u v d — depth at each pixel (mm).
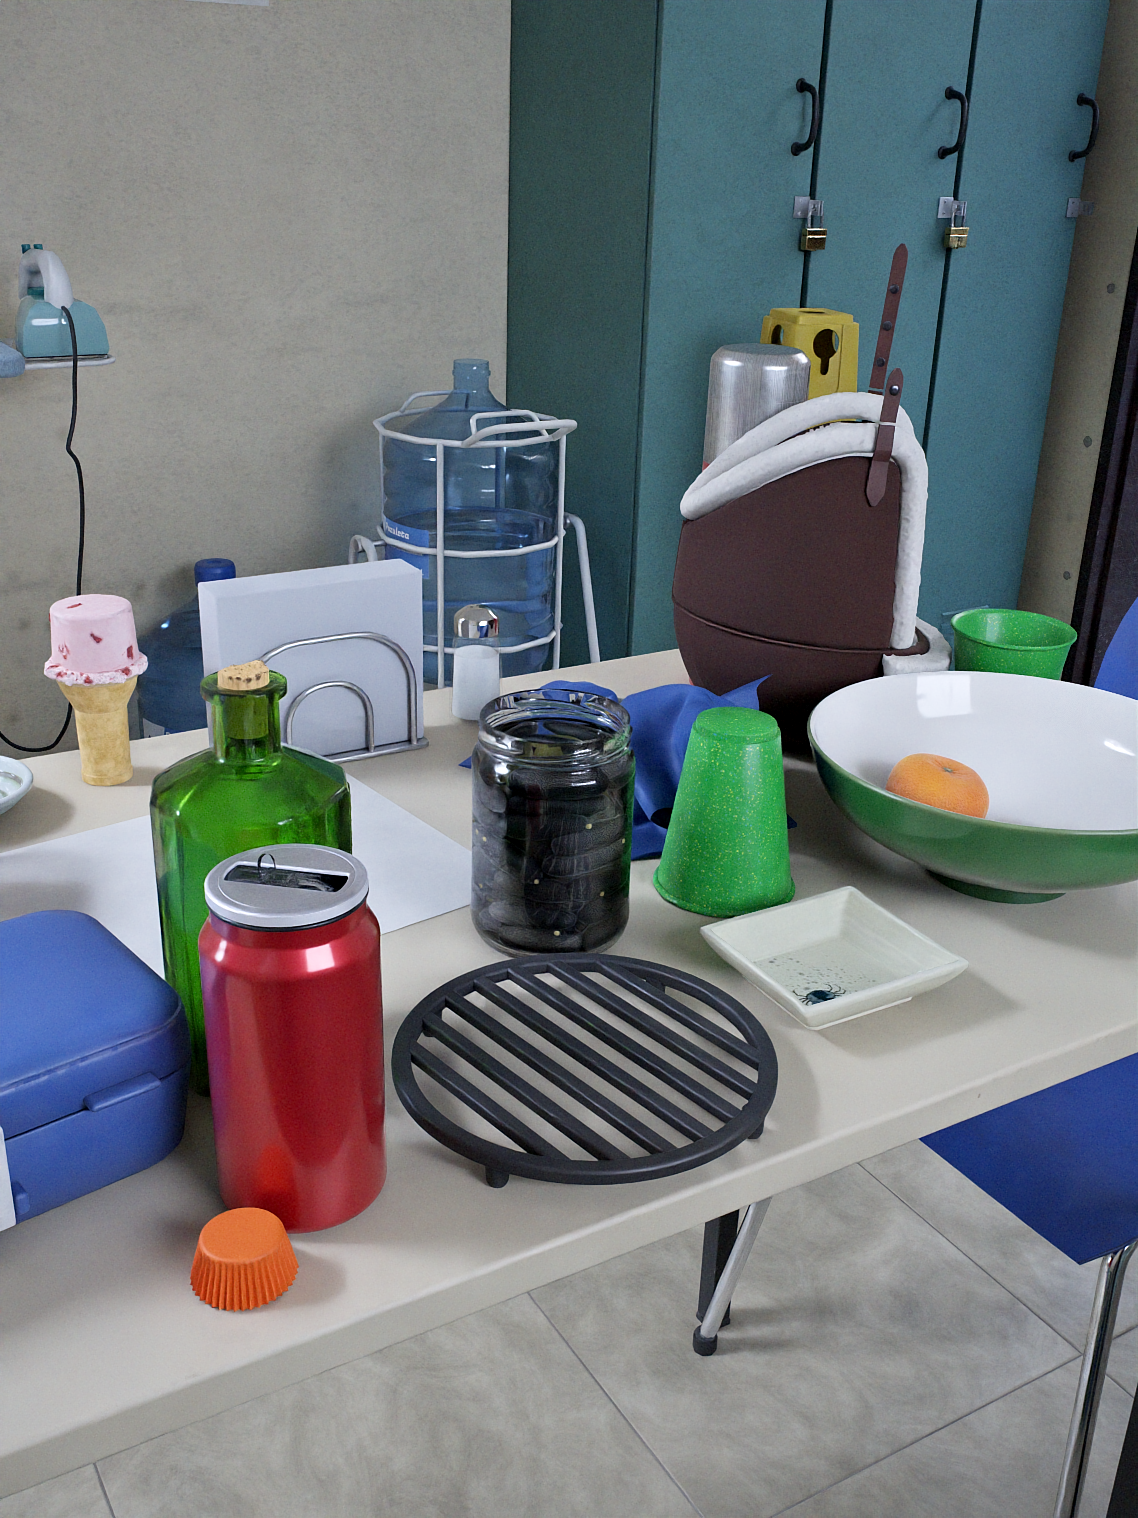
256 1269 569
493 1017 760
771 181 2341
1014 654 1007
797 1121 688
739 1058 710
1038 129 2577
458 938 832
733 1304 1611
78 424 2377
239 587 989
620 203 2321
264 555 2616
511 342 2690
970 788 901
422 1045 735
